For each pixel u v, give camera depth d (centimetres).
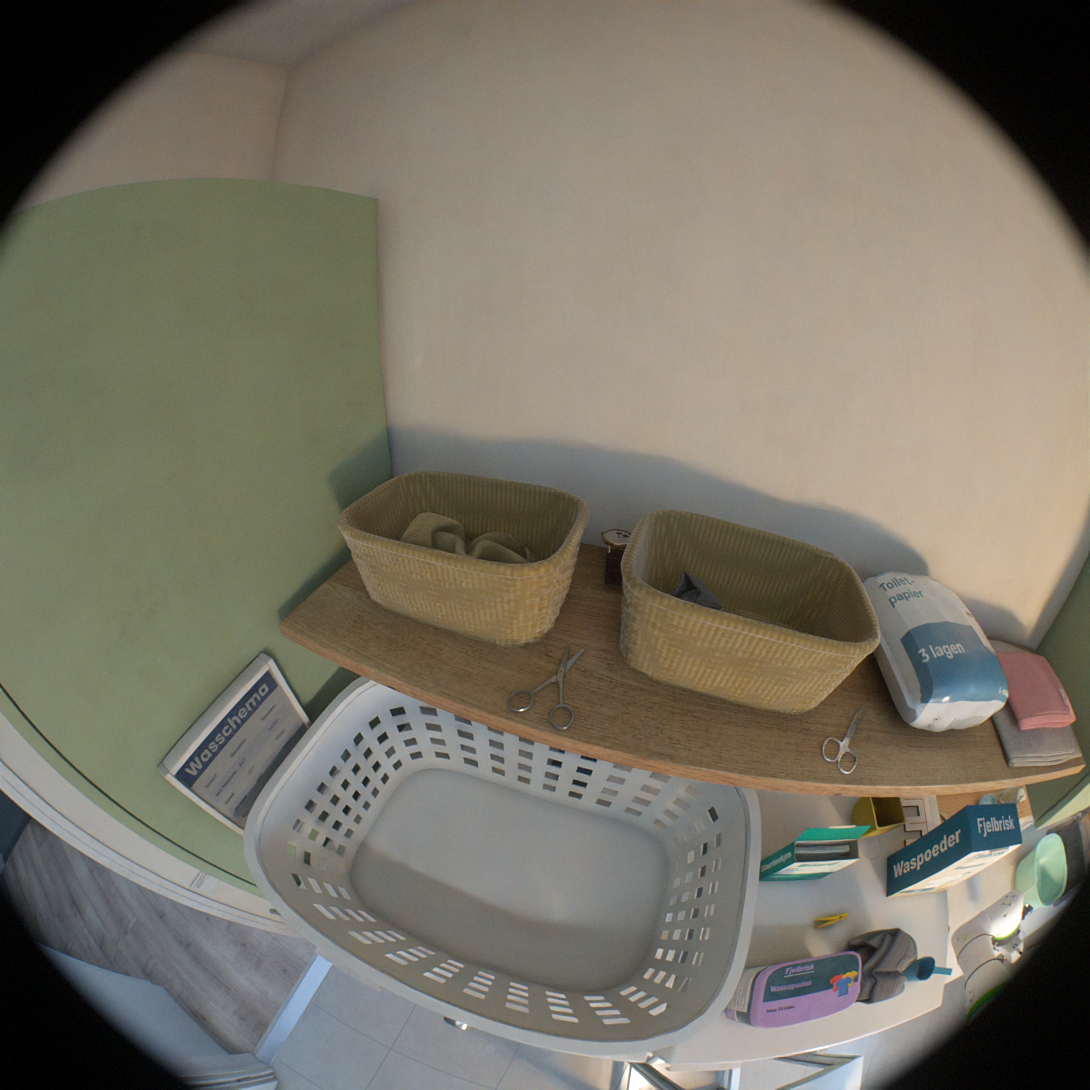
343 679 54.8
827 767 25.2
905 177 13.5
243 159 26.6
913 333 24.7
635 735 30.1
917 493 33.6
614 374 41.7
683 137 22.7
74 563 15.3
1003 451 24.0
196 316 21.0
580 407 45.2
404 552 33.7
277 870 29.0
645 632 32.3
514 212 33.7
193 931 70.5
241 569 34.4
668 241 31.1
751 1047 16.6
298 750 40.6
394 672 34.8
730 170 23.5
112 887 60.7
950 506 31.8
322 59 17.3
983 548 31.1
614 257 34.0
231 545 32.6
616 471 48.1
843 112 11.8
